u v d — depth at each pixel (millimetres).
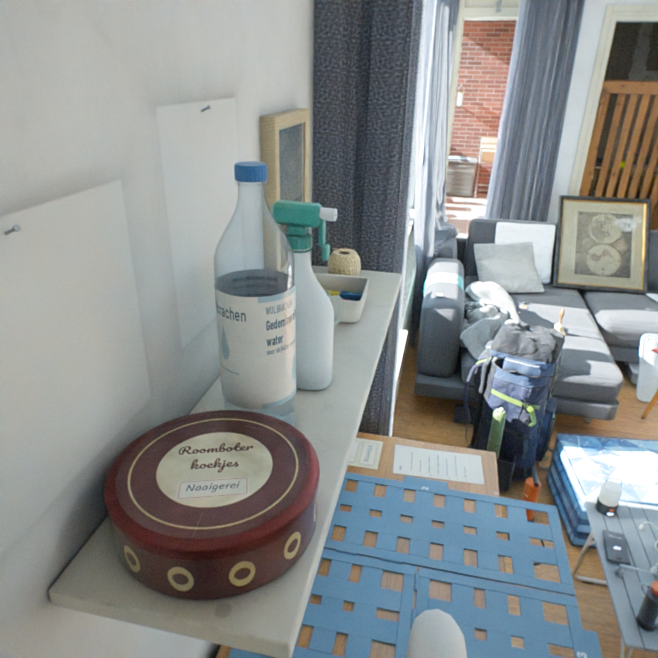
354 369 829
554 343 2362
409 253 3994
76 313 473
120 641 612
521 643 1928
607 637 1955
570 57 4351
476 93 8426
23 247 405
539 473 2748
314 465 530
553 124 4630
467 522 1154
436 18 3126
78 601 469
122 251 531
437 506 1200
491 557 1072
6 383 404
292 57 986
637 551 1799
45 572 472
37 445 444
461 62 8296
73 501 499
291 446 554
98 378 516
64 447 478
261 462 531
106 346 523
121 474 512
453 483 1268
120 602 463
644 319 3444
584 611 2048
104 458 541
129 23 501
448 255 3754
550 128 4582
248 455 540
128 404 573
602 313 3553
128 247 540
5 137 378
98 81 468
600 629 1982
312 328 726
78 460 500
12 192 389
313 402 745
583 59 4482
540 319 3403
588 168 5135
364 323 980
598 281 3891
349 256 1129
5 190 383
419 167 3413
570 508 2360
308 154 1067
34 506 449
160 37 554
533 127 4619
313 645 902
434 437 3001
